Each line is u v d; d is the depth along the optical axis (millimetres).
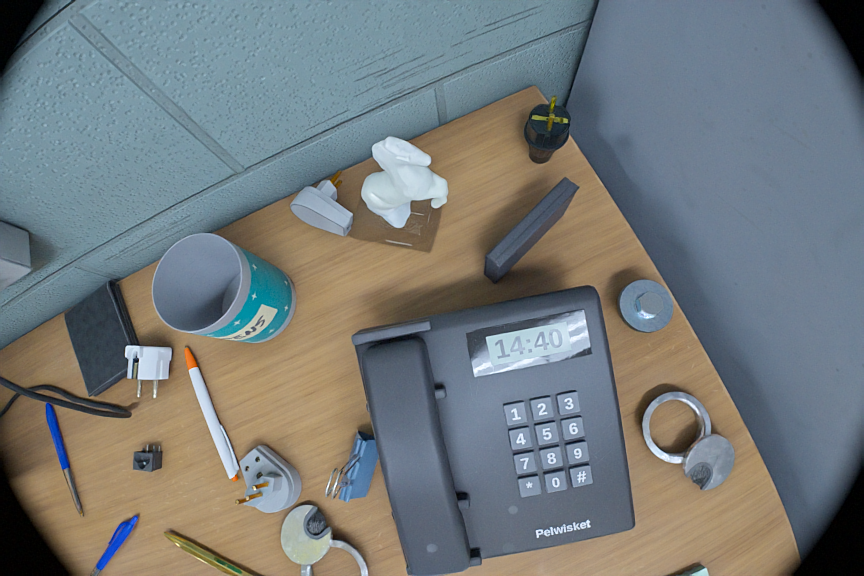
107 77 228
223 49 251
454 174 415
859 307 221
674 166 351
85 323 400
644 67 326
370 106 364
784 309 292
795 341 292
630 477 329
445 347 304
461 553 277
